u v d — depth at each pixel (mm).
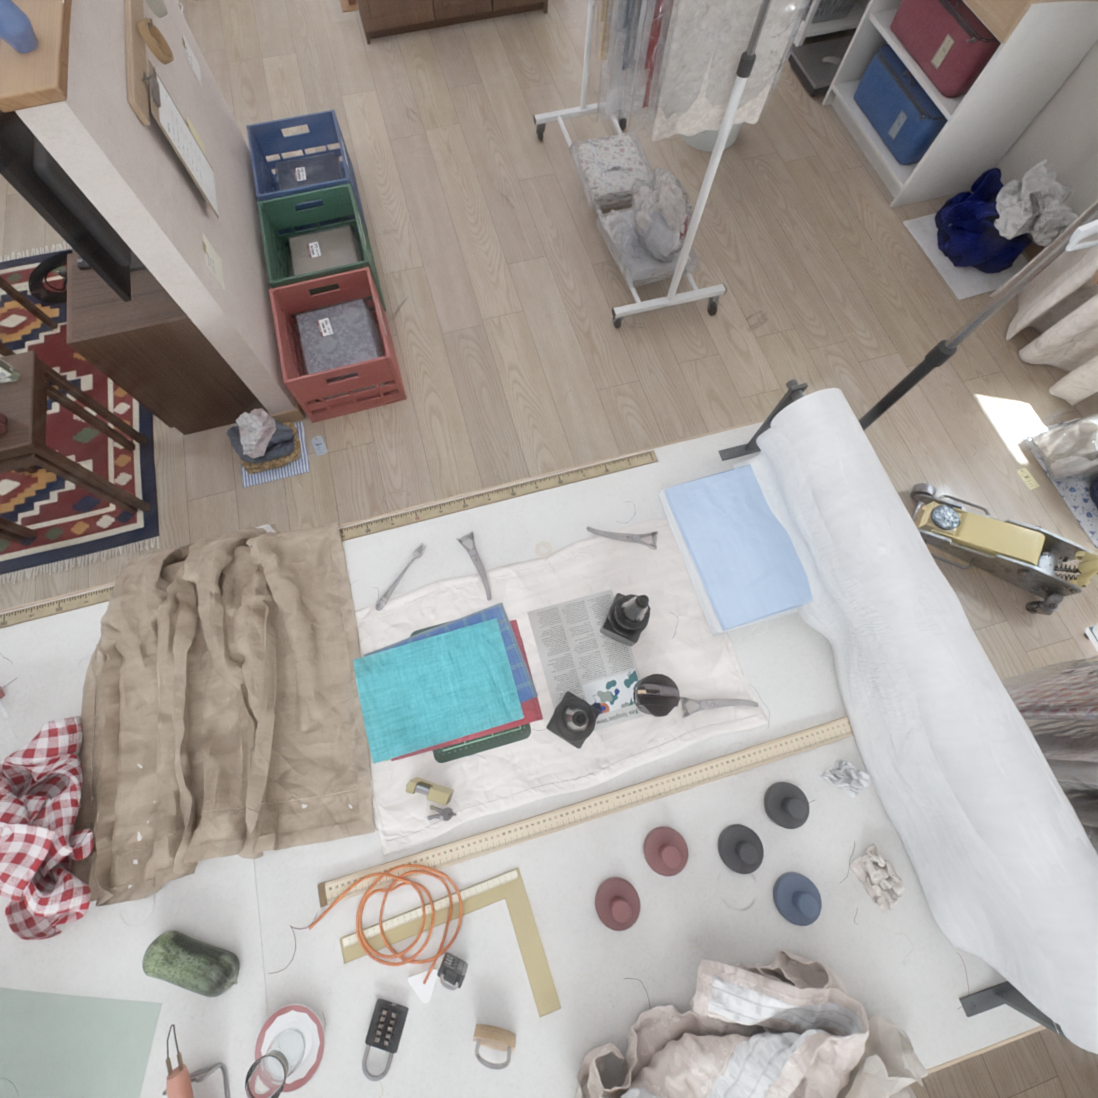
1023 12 1833
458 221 2512
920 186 2464
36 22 1088
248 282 1916
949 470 2086
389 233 2488
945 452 2112
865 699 844
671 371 2236
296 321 2205
